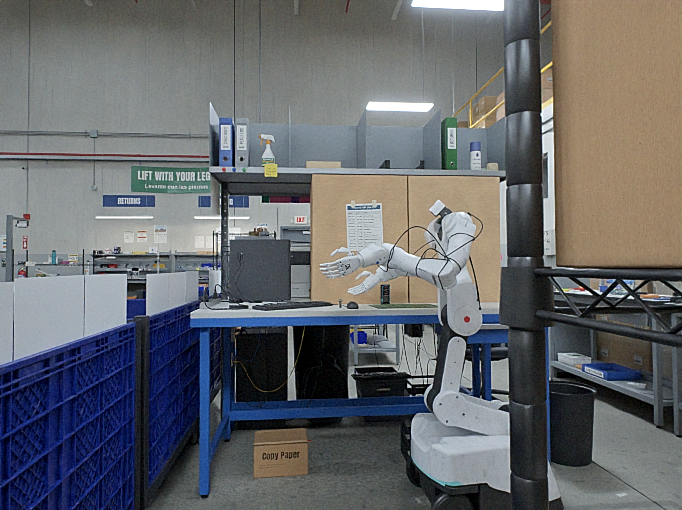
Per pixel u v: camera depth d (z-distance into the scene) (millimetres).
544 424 321
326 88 11628
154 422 2091
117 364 1677
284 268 3068
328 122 11609
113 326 1657
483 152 3431
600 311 336
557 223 331
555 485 2121
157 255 10797
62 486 1259
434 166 3111
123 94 11170
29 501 1120
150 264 11100
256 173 2980
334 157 3328
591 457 2753
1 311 1030
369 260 2036
